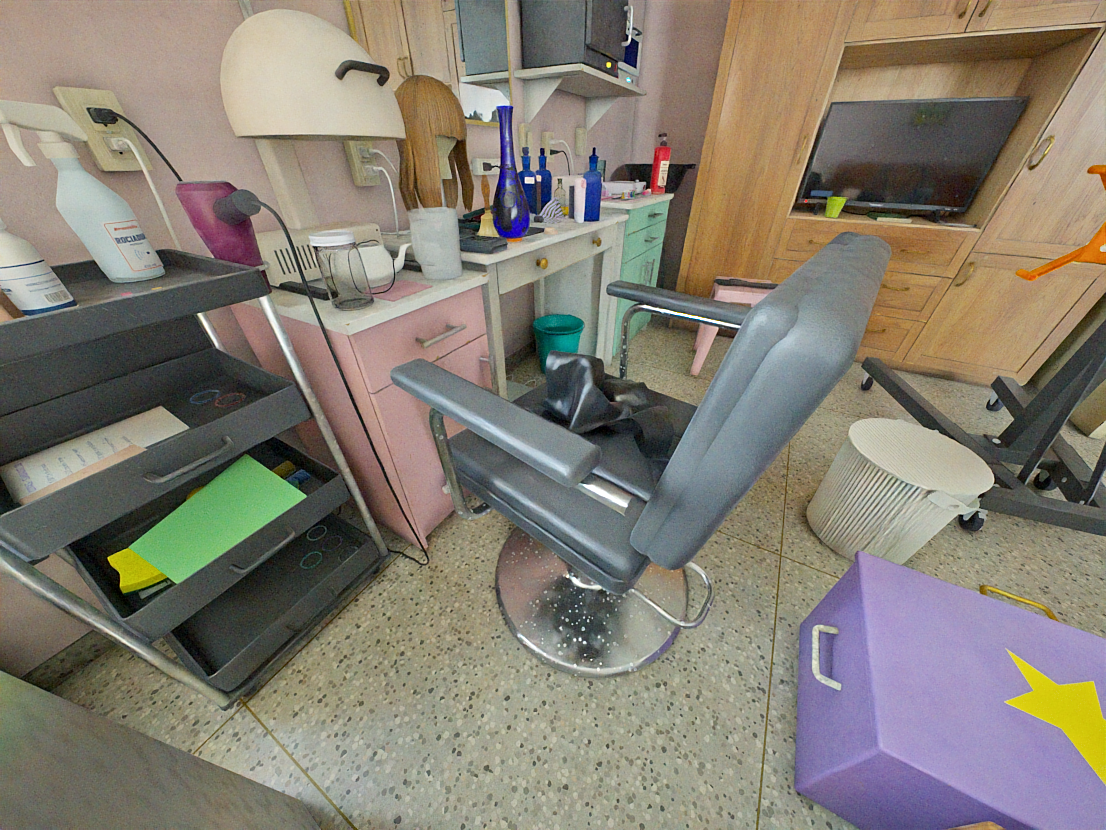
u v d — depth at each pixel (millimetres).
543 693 804
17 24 542
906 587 668
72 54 591
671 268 2847
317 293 737
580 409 732
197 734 739
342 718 765
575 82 1537
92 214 537
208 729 746
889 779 514
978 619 621
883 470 910
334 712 773
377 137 800
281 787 678
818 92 1614
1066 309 1585
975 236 1604
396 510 1033
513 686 815
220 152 784
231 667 702
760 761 712
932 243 1688
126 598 635
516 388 1670
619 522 566
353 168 1013
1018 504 1067
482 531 1154
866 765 523
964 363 1846
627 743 735
